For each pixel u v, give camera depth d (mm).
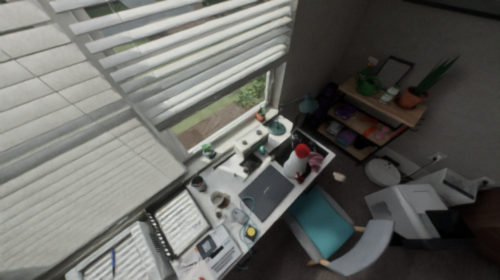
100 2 360
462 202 1300
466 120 1228
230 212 953
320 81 1682
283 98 1331
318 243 1071
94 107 485
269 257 1414
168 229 902
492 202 1234
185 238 875
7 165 430
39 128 435
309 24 936
